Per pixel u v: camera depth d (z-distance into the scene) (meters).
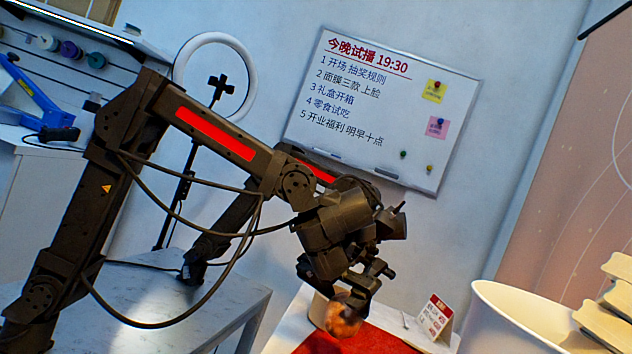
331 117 1.617
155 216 1.703
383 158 1.597
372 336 0.919
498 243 1.519
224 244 0.937
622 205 0.800
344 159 1.613
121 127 0.474
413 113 1.585
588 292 0.802
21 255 1.254
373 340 0.897
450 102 1.571
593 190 0.907
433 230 1.591
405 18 1.599
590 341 0.378
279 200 1.651
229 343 1.674
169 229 1.697
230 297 0.949
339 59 1.613
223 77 1.245
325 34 1.618
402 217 0.774
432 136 1.578
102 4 1.543
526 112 1.556
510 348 0.308
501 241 1.498
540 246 1.082
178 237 1.694
